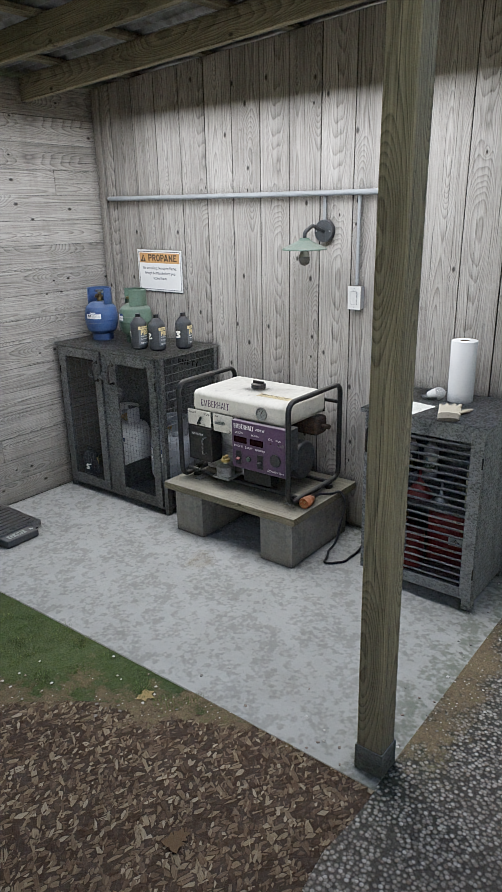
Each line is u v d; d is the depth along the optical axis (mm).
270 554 3585
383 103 1643
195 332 4296
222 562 3598
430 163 3146
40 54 3599
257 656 2845
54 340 4389
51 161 4144
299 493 3679
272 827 2078
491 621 3059
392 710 2215
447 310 3279
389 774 2259
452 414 2930
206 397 3656
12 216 4010
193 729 2463
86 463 4607
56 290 4333
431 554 3402
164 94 3949
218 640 2954
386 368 1824
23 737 2448
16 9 2844
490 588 3317
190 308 4267
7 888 1920
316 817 2109
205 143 3873
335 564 3557
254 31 2935
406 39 1574
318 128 3430
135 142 4177
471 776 2249
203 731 2453
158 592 3330
